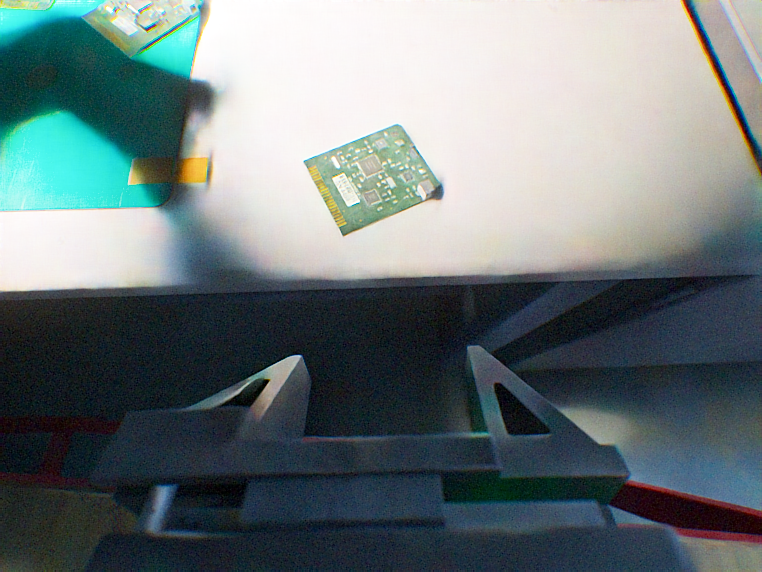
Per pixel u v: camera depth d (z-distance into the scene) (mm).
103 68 295
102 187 259
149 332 1094
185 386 1045
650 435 1021
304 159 272
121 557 67
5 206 253
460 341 772
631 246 252
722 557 200
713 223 259
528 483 95
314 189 263
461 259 247
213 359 1071
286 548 65
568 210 261
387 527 72
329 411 1029
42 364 1059
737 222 260
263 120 283
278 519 71
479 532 64
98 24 309
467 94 295
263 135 278
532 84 299
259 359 1073
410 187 263
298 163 270
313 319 1115
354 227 252
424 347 1092
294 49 308
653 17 327
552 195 265
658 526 62
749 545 207
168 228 251
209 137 277
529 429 112
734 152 280
